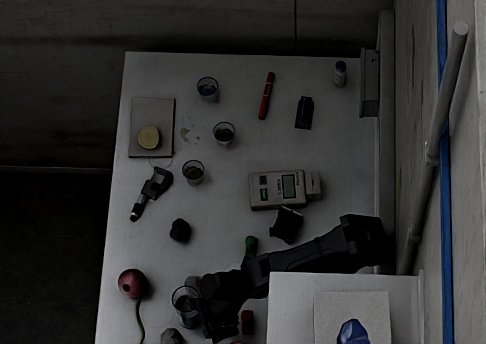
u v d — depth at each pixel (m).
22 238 3.920
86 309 3.823
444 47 1.758
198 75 3.146
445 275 1.612
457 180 1.592
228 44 3.246
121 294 2.894
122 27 3.180
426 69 2.029
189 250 2.943
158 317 2.872
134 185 3.013
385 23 2.890
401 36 2.657
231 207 2.992
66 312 3.818
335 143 3.069
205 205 2.993
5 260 3.887
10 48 3.292
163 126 3.069
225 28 3.173
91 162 3.941
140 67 3.153
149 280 2.910
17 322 3.802
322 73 3.153
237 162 3.043
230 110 3.104
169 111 3.087
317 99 3.121
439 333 1.705
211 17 3.125
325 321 1.893
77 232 3.931
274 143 3.067
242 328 2.845
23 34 3.223
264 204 2.963
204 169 3.034
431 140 1.715
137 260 2.931
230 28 3.172
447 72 1.538
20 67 3.385
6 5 3.095
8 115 3.653
